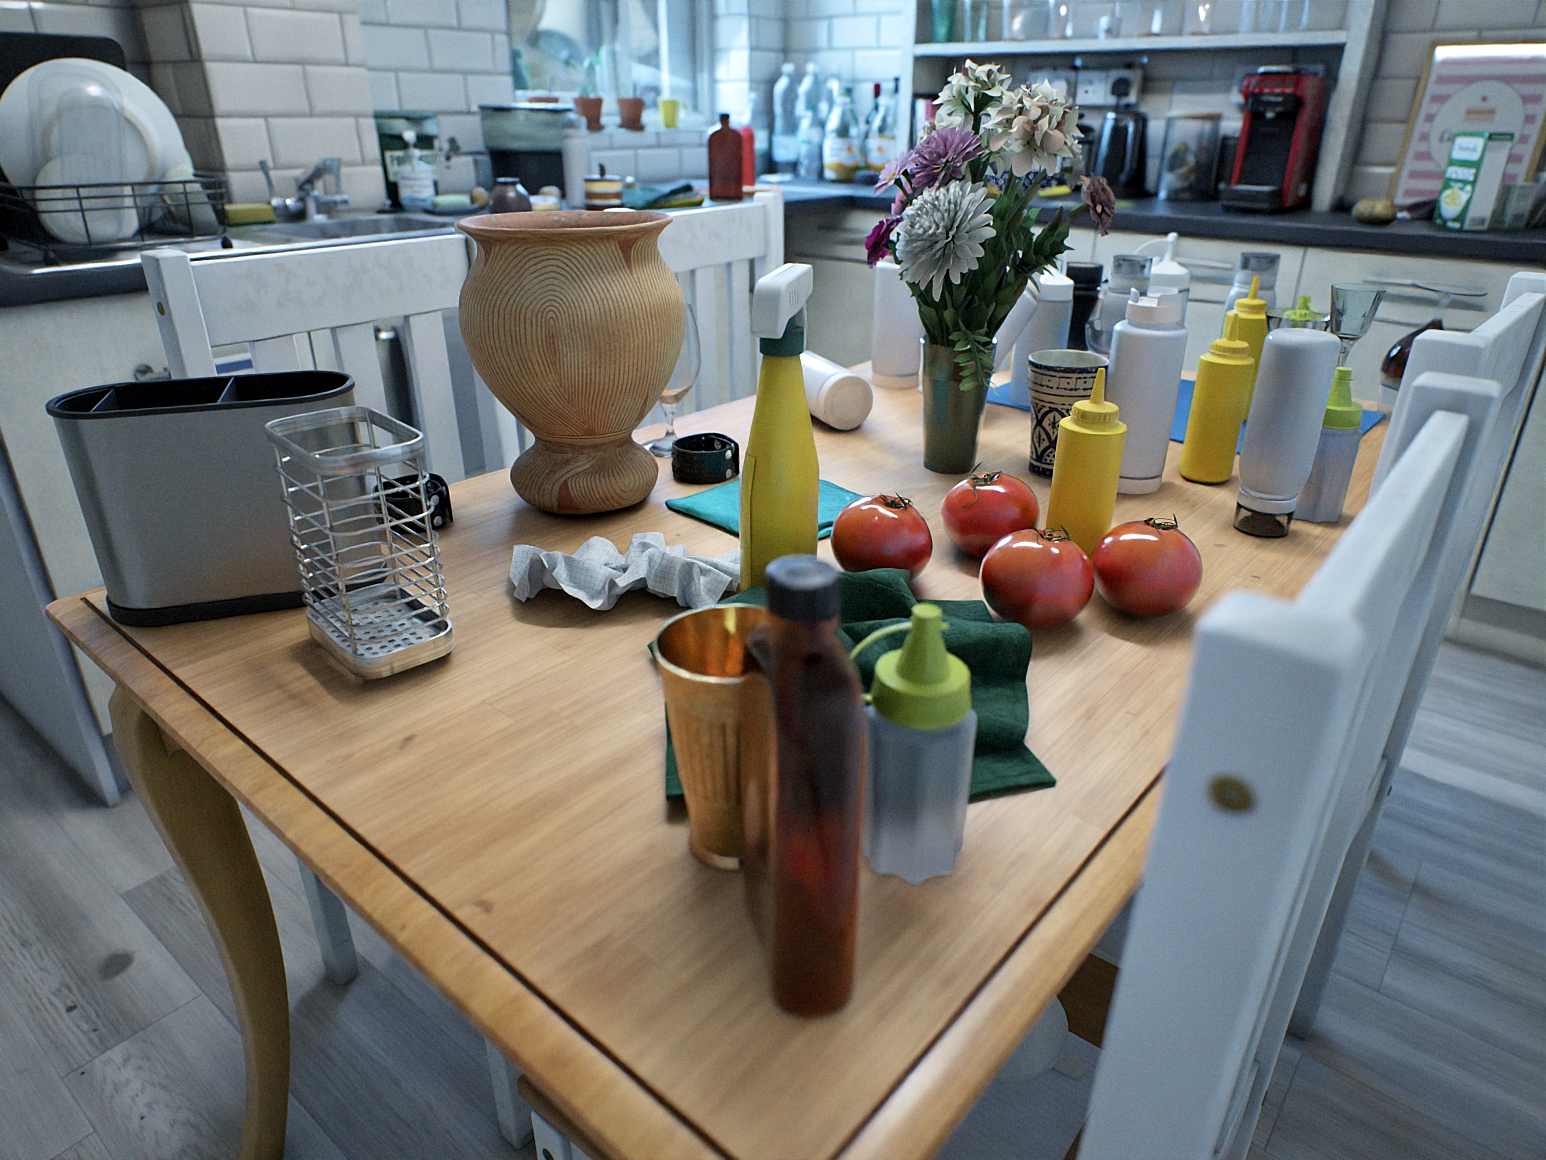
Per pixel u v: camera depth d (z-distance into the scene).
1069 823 0.598
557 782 0.630
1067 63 2.936
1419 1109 1.251
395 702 0.713
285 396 0.857
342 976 1.412
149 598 0.804
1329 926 1.267
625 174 3.124
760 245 1.738
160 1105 1.244
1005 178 2.954
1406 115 2.470
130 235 1.640
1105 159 2.752
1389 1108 1.252
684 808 0.608
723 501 1.053
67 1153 1.187
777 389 0.779
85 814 1.750
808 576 0.411
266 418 0.779
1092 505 0.869
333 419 0.756
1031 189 1.077
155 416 0.753
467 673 0.750
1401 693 1.057
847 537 0.852
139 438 0.755
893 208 1.167
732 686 0.492
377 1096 1.258
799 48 3.485
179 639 0.795
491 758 0.653
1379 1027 1.362
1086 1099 0.757
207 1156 1.185
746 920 0.525
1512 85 2.304
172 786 0.913
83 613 0.840
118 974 1.430
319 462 0.652
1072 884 0.557
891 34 3.251
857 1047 0.455
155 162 1.666
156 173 1.675
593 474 1.007
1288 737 0.295
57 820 1.735
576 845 0.577
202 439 0.770
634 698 0.720
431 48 2.535
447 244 1.262
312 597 0.745
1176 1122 0.370
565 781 0.631
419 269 1.240
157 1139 1.204
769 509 0.792
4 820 1.734
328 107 2.136
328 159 1.900
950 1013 0.472
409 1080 1.279
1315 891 0.708
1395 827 1.742
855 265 2.986
